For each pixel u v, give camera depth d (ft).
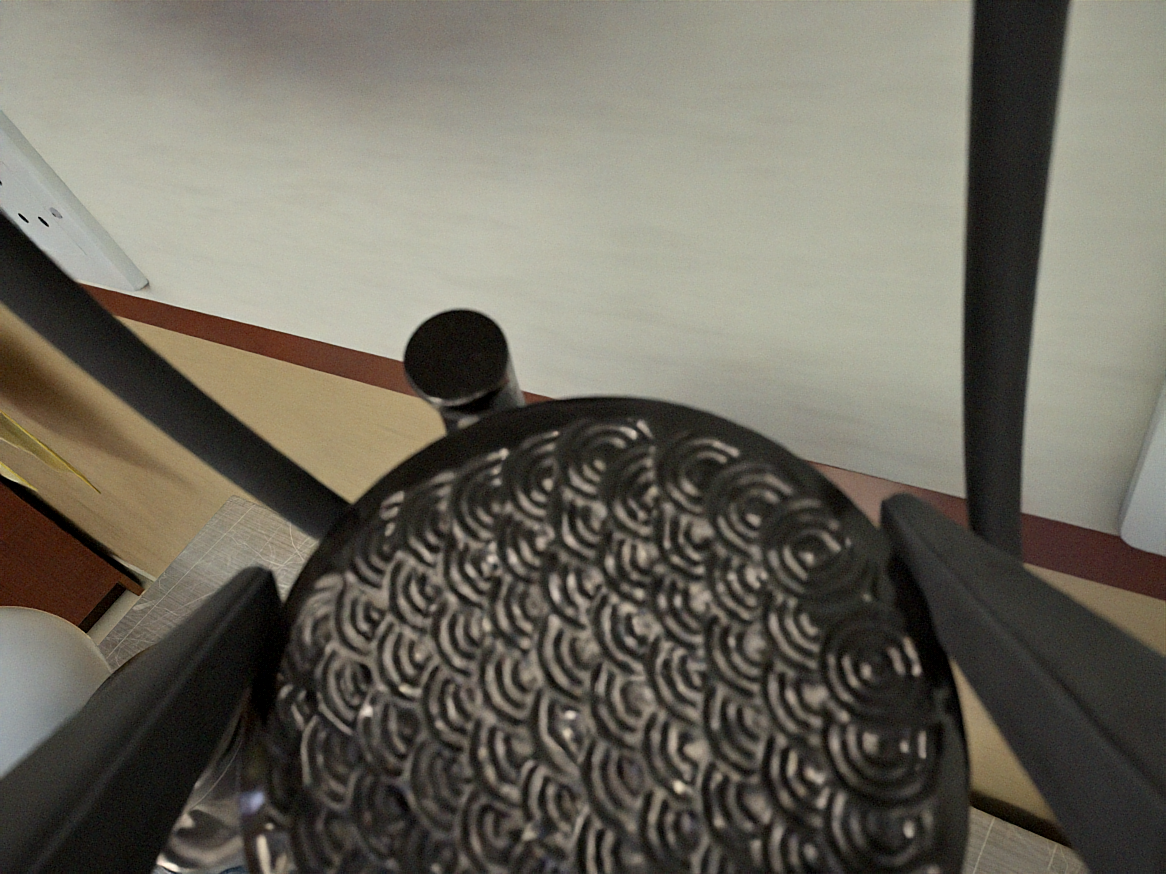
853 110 0.470
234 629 0.336
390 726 0.320
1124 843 0.208
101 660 1.388
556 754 0.308
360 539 0.355
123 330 0.358
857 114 0.471
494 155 0.650
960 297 0.532
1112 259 0.461
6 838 0.226
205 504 2.446
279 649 0.342
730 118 0.515
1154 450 0.516
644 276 0.671
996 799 1.139
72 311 0.339
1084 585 0.690
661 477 0.351
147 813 0.264
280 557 1.745
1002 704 0.269
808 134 0.496
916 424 0.643
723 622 0.322
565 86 0.561
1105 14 0.374
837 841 0.290
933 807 0.293
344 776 0.315
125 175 1.011
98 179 1.060
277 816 0.313
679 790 0.300
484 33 0.561
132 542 4.385
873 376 0.627
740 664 0.316
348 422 1.284
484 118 0.624
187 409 0.377
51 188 1.114
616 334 0.752
